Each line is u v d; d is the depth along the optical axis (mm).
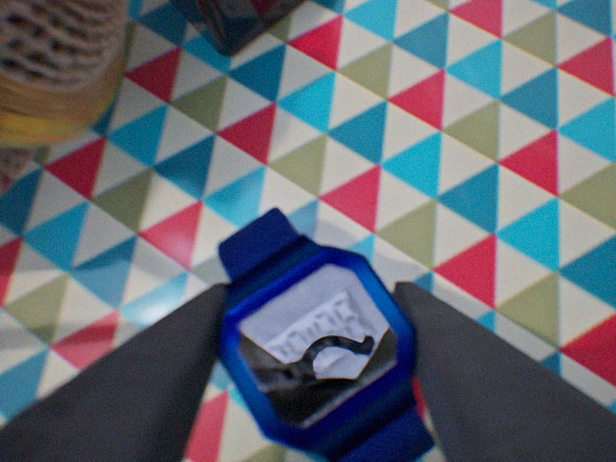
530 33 150
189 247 135
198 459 120
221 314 89
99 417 54
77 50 84
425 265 131
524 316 126
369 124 143
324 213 136
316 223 136
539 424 53
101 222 138
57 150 145
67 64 83
